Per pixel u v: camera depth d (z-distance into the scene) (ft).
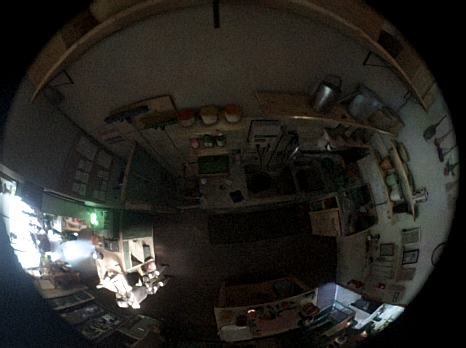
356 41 0.693
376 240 2.965
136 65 1.401
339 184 4.487
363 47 0.727
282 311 2.545
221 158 4.830
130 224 4.614
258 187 5.660
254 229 6.692
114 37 0.682
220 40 1.291
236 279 5.514
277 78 2.046
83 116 1.934
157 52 1.297
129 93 1.931
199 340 2.983
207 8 0.691
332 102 1.807
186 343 2.401
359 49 0.830
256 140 3.614
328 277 5.016
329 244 6.020
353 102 1.979
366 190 4.140
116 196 3.937
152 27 0.814
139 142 3.594
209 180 4.779
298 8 0.405
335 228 4.422
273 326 2.252
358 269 3.463
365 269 2.787
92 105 1.790
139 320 2.979
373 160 3.753
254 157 5.153
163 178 5.465
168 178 6.012
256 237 6.507
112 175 3.856
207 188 4.657
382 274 1.784
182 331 3.394
